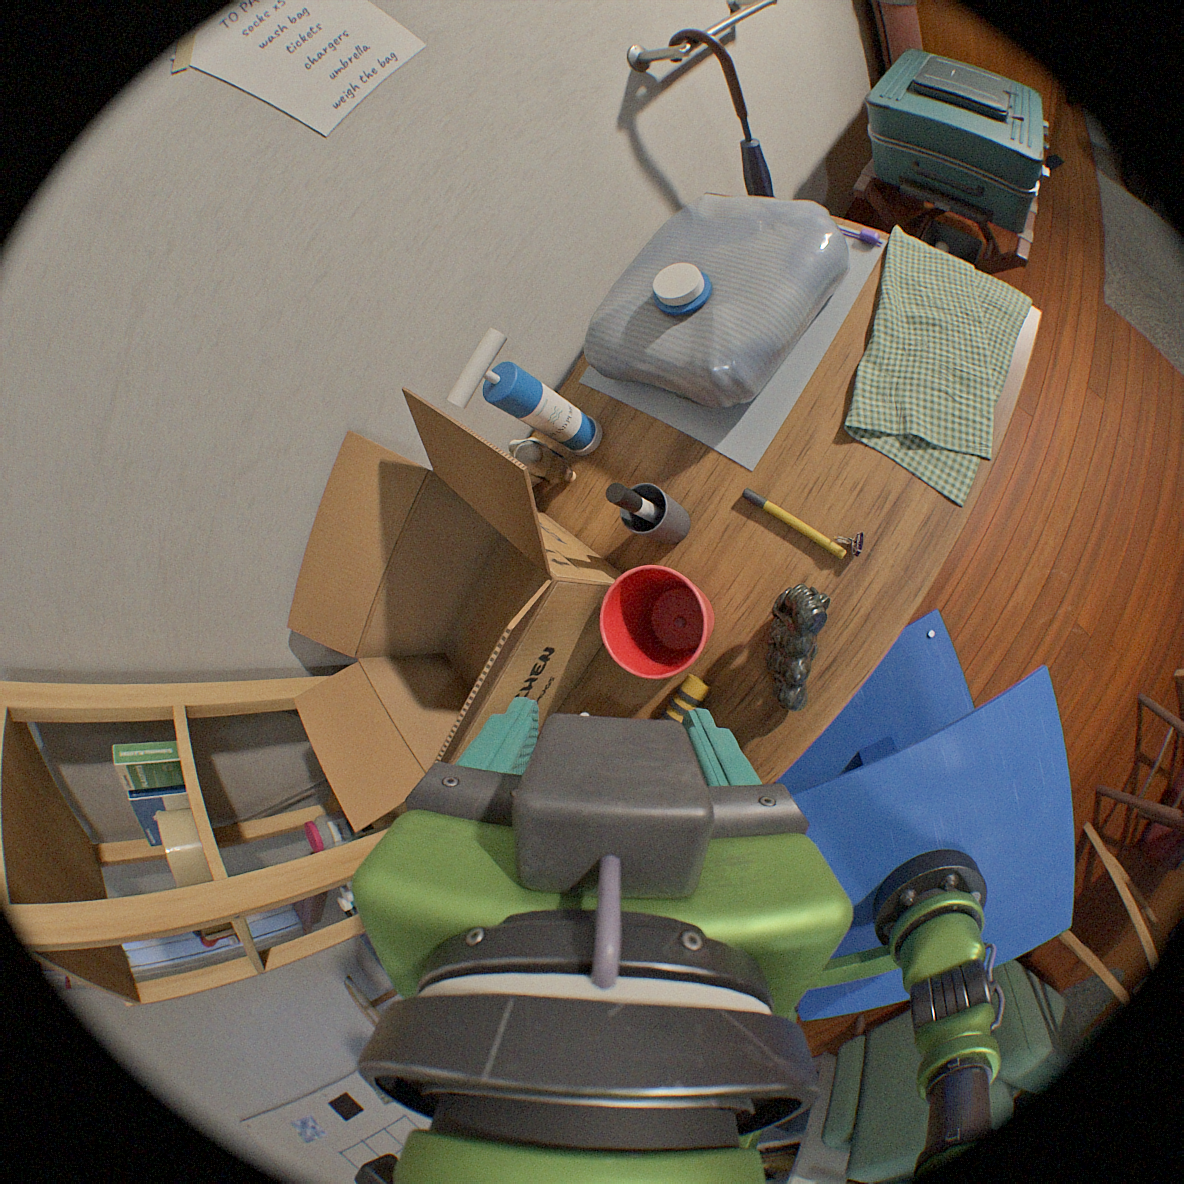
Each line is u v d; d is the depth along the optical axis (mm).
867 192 490
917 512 321
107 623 235
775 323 327
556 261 434
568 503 538
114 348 137
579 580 363
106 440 171
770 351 342
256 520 363
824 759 935
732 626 417
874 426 339
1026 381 643
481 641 597
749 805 82
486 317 430
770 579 400
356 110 152
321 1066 566
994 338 256
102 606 224
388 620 509
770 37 223
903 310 314
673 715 407
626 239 472
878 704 876
